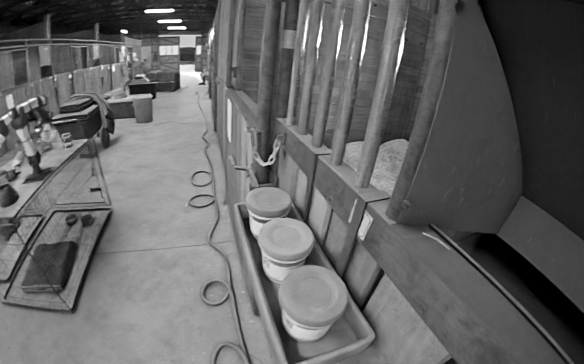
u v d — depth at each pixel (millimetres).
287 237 448
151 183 2509
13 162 977
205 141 3849
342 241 442
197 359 1008
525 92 202
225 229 2014
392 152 4071
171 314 1222
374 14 3018
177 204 2235
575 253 193
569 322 239
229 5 1115
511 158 263
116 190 2278
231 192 1789
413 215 294
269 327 330
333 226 472
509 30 170
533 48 155
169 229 1902
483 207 303
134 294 1277
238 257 1747
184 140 3806
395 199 306
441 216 301
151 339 1042
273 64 666
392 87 315
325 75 467
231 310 1333
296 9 602
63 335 836
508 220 324
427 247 264
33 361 583
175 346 1045
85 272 1299
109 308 1128
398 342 287
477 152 254
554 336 266
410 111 4175
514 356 120
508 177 280
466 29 182
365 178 383
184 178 2701
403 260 283
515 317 158
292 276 362
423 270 250
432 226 298
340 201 428
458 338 190
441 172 264
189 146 3592
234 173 1483
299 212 640
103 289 1233
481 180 277
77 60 5133
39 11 4670
